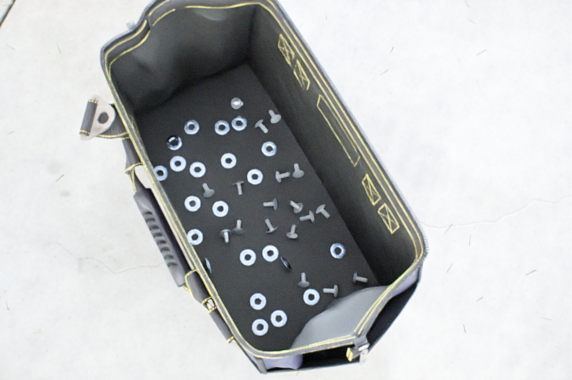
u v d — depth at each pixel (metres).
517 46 1.115
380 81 1.083
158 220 0.896
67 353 0.952
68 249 0.986
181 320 0.973
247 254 0.999
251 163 1.033
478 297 1.010
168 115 1.042
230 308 0.978
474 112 1.081
